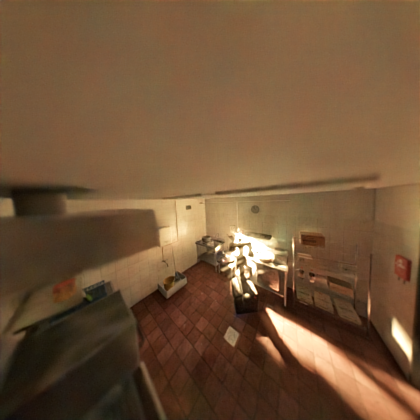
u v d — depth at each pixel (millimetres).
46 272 508
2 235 431
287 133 189
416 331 1237
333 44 81
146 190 908
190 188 892
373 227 1883
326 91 116
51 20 65
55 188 641
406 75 104
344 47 82
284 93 117
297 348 1636
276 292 2371
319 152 274
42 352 782
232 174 470
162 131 170
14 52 78
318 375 1380
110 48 78
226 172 433
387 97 126
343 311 1921
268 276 2460
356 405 1172
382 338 1697
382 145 249
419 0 64
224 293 2656
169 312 2249
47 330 921
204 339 1785
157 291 2797
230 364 1503
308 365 1465
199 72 95
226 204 3759
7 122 141
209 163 322
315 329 1861
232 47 80
